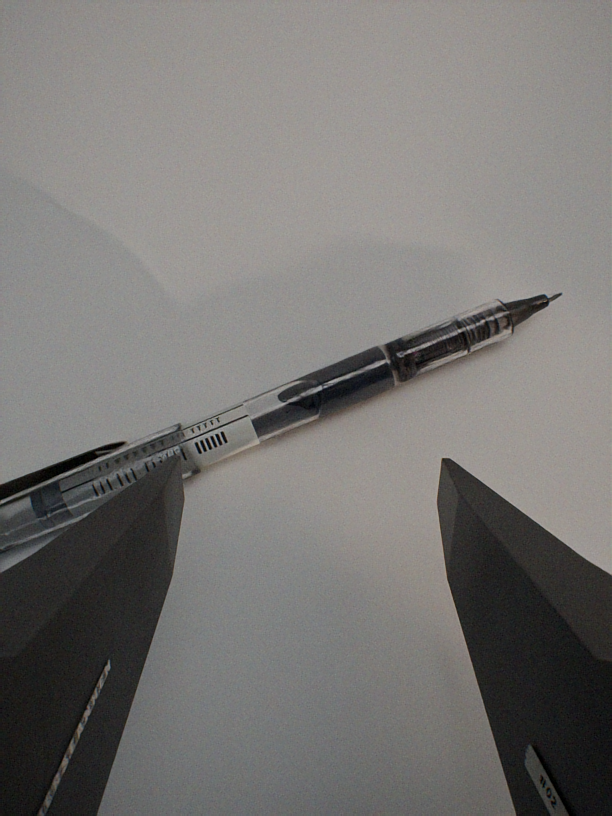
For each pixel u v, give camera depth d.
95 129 0.222
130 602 0.100
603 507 0.144
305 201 0.197
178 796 0.124
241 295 0.182
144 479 0.113
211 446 0.148
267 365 0.170
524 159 0.198
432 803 0.120
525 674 0.089
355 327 0.173
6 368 0.176
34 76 0.240
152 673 0.135
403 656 0.132
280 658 0.134
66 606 0.080
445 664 0.131
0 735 0.068
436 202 0.192
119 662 0.097
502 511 0.104
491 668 0.100
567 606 0.080
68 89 0.235
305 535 0.147
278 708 0.130
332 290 0.180
